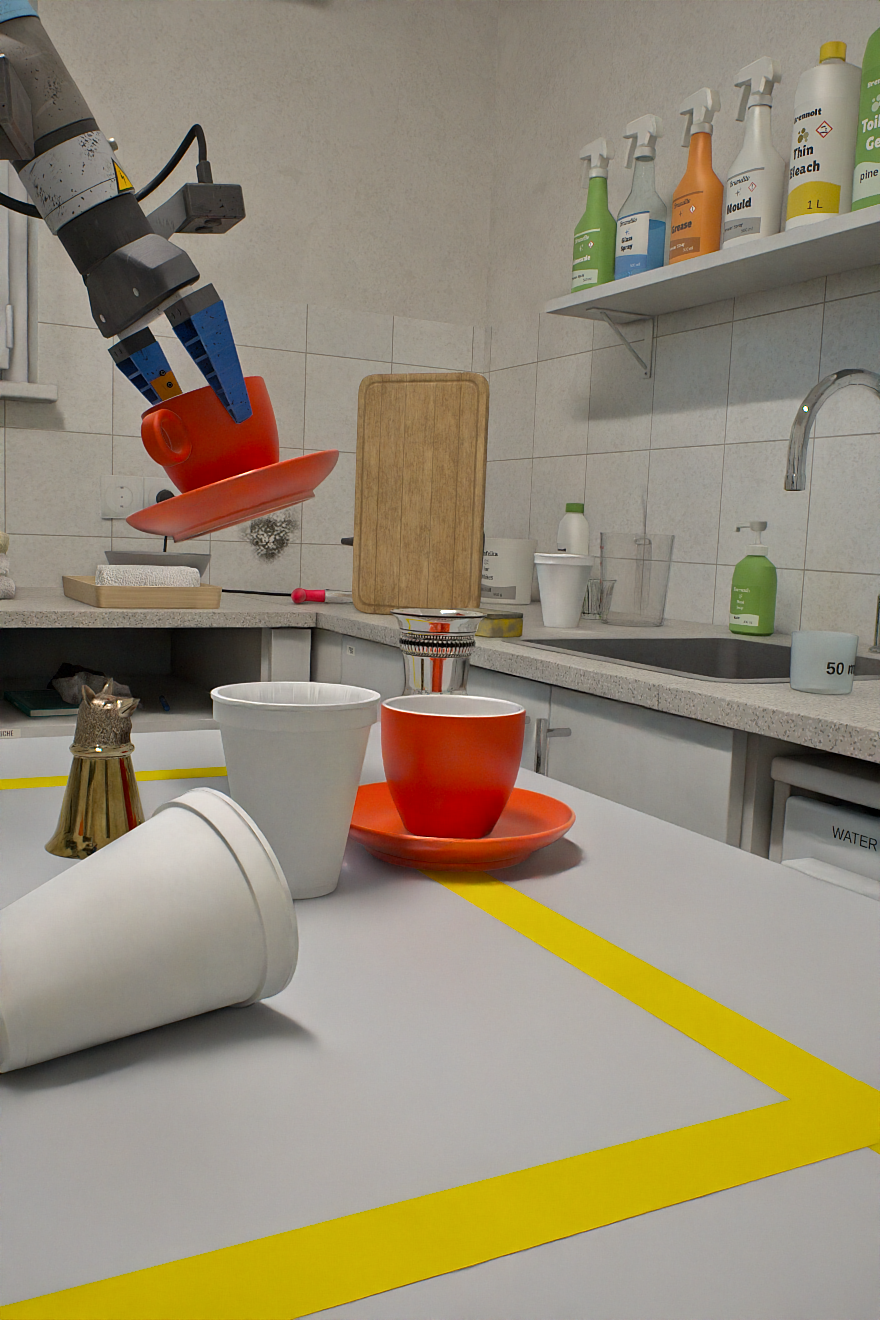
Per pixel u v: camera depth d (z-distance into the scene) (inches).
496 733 27.23
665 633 67.33
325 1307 11.71
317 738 23.59
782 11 70.82
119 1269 12.19
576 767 48.97
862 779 36.94
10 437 86.25
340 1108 15.77
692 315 78.67
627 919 24.11
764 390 72.76
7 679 86.36
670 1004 19.75
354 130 95.68
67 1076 16.36
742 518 74.72
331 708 23.45
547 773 50.99
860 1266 12.75
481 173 101.47
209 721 72.30
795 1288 12.33
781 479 71.60
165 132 88.77
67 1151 14.43
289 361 95.47
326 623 72.16
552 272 93.70
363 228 97.06
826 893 26.49
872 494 65.38
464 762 27.05
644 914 24.48
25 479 87.09
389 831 28.71
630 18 84.10
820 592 68.94
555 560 67.38
